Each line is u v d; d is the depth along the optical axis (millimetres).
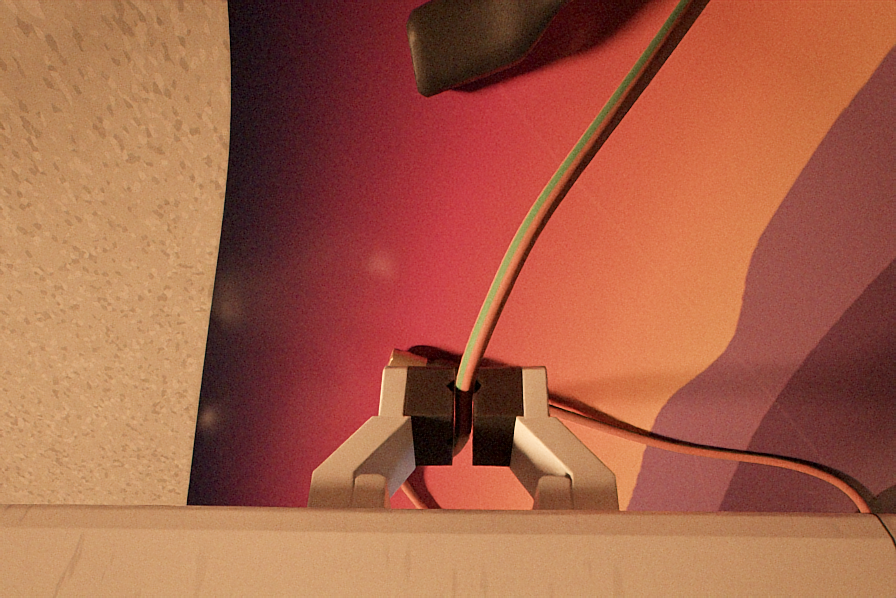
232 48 187
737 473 277
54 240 214
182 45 188
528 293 228
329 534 110
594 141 112
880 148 208
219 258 217
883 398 257
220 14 185
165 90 192
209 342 235
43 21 188
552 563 106
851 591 102
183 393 247
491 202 210
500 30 176
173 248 216
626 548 107
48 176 204
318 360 240
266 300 226
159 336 234
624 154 203
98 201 207
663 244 219
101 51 189
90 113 196
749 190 211
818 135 204
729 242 219
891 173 212
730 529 108
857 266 226
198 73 190
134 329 232
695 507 287
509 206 210
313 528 110
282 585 106
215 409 251
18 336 232
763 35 192
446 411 134
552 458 127
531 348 240
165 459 265
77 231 212
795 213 215
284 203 208
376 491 123
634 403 255
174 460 265
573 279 225
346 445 129
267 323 231
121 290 223
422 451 145
